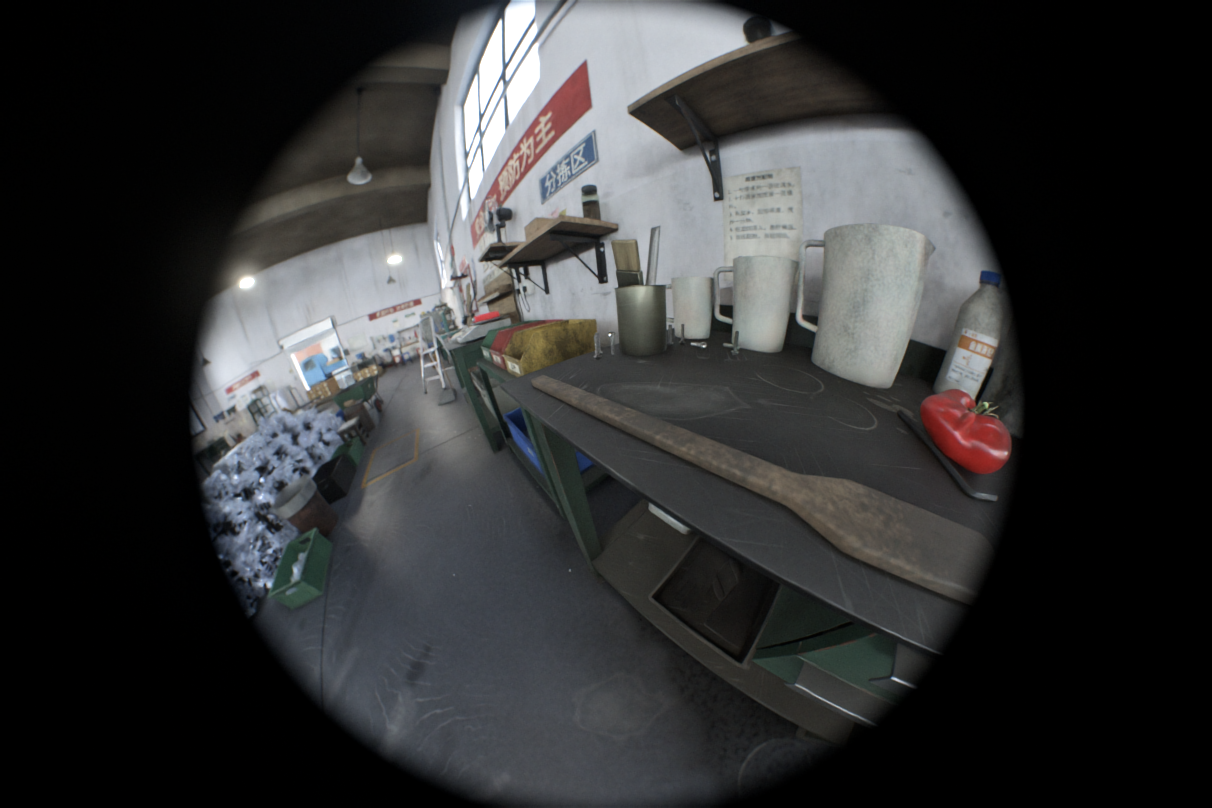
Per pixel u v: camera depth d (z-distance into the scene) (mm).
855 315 200
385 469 1318
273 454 745
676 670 392
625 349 414
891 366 182
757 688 219
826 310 253
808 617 127
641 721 269
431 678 310
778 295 314
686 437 161
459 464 1371
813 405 195
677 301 476
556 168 711
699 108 216
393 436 1794
